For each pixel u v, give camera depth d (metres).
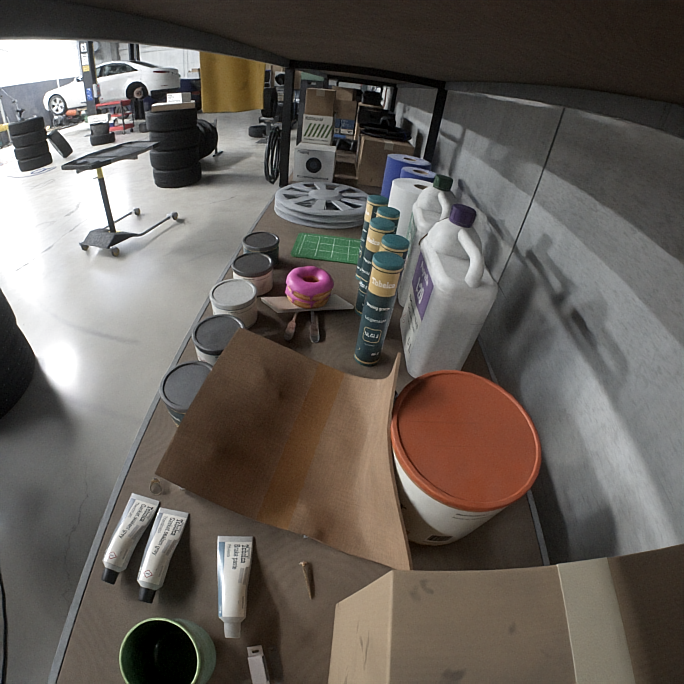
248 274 0.755
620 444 0.420
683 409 0.316
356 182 1.657
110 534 0.367
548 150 0.661
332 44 0.580
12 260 2.119
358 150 1.766
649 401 0.377
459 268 0.552
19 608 0.644
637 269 0.418
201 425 0.431
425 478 0.334
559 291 0.634
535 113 0.702
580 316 0.561
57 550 0.828
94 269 2.111
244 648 0.298
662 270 0.368
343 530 0.430
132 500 0.410
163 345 1.650
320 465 0.488
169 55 11.665
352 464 0.493
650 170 0.374
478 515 0.329
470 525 0.357
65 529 0.891
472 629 0.130
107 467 1.112
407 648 0.123
